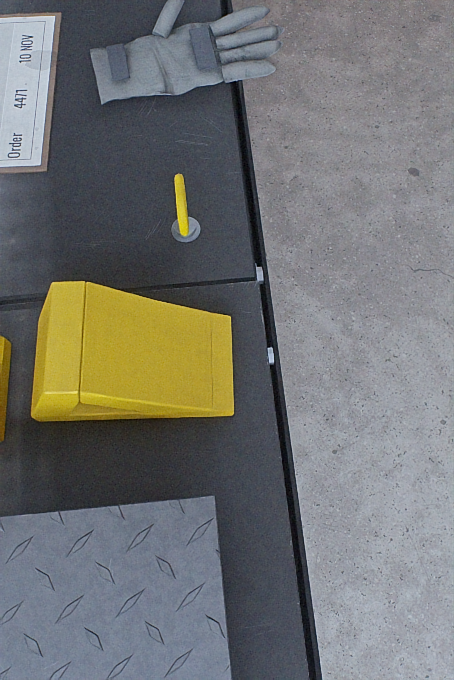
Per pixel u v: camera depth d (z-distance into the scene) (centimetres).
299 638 47.9
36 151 63.8
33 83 67.0
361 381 133.6
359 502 124.8
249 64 65.0
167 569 41.3
